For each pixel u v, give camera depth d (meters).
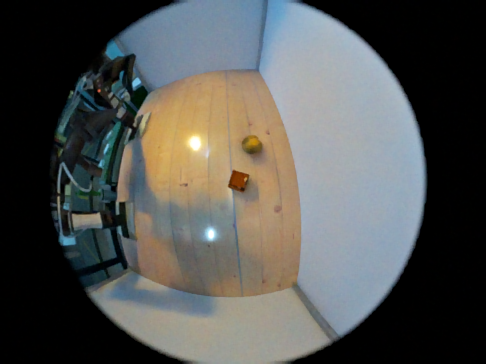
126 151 0.424
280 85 0.352
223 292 0.300
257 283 0.310
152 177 0.392
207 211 0.369
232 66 0.517
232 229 0.358
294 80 0.245
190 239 0.349
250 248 0.344
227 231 0.356
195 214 0.367
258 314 0.178
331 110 0.156
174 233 0.351
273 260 0.332
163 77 0.460
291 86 0.279
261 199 0.376
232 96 0.471
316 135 0.241
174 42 0.196
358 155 0.116
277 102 0.437
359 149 0.111
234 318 0.165
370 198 0.090
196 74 0.541
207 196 0.379
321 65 0.106
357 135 0.108
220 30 0.192
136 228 0.347
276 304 0.214
